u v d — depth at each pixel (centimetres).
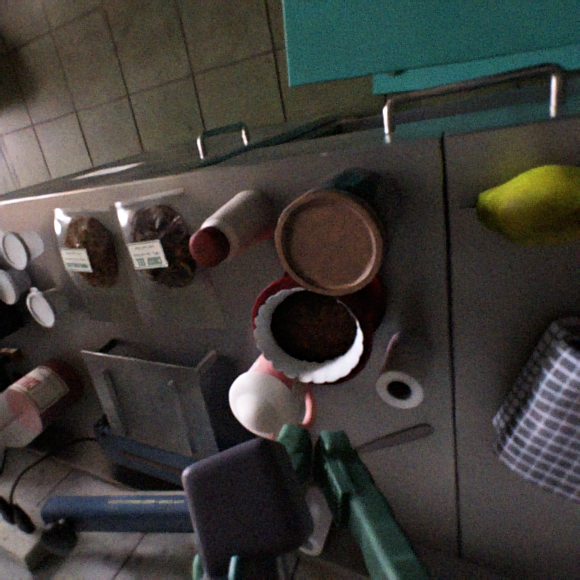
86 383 82.7
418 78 107.3
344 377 41.3
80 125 173.3
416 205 39.5
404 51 43.4
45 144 187.9
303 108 126.0
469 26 40.0
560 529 45.3
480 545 51.3
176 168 61.6
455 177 37.0
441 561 53.6
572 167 29.9
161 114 151.5
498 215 31.6
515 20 38.3
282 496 9.1
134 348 70.2
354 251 33.1
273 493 9.2
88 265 61.5
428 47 42.2
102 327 72.4
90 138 173.1
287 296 42.2
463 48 40.9
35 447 92.5
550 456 35.7
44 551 67.8
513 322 39.3
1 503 70.1
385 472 54.2
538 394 34.8
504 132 34.0
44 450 90.9
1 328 81.1
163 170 63.1
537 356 36.9
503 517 48.2
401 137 40.0
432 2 40.7
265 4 119.7
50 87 173.0
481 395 43.7
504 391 42.3
